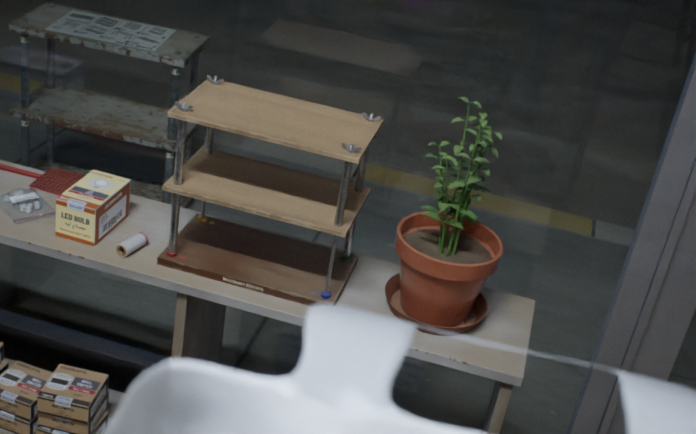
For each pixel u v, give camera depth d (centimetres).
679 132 156.2
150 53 254.0
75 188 164.6
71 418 180.7
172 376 36.5
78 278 251.5
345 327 40.1
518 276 286.0
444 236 153.6
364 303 160.2
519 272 288.2
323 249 170.6
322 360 38.1
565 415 232.0
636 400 38.2
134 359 207.1
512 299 168.2
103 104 281.0
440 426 36.5
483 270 149.6
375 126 155.2
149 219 173.5
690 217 162.4
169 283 157.8
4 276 247.4
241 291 157.9
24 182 178.4
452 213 151.7
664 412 37.8
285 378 37.0
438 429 36.5
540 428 226.4
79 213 160.8
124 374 208.5
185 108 149.1
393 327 41.1
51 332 210.9
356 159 143.7
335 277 163.2
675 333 172.3
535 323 265.2
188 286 157.1
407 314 158.1
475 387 236.3
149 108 283.4
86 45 256.4
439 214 161.8
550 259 297.9
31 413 184.2
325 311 41.5
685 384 250.6
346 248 167.6
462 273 148.4
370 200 314.4
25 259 255.5
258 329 243.8
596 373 179.3
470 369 150.4
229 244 167.4
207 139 165.2
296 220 150.8
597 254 305.3
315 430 36.6
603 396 181.0
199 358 176.5
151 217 174.2
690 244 164.5
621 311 172.5
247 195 155.5
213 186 156.5
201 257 162.4
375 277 167.8
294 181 162.3
